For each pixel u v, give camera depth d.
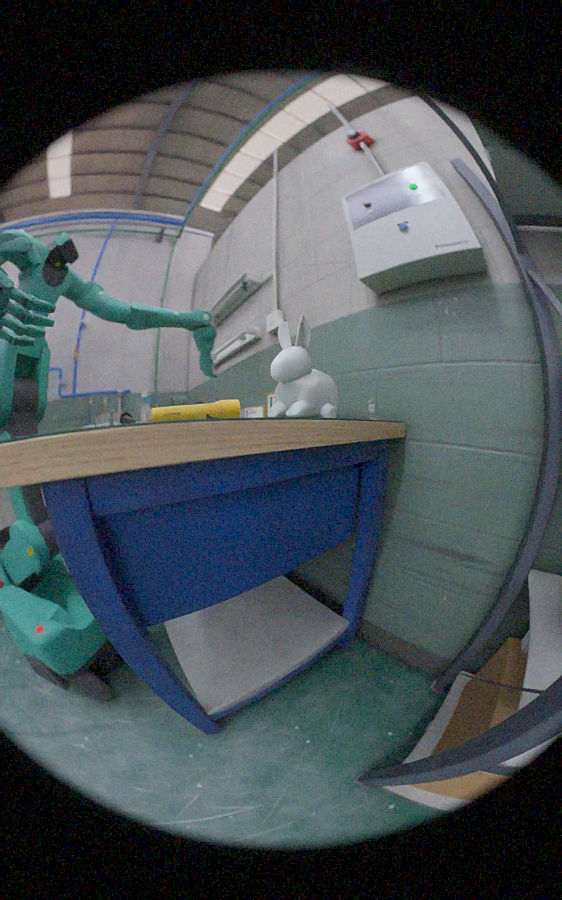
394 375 0.515
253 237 0.916
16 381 0.270
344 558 0.727
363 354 0.578
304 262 0.672
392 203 0.261
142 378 1.751
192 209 1.090
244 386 1.140
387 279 0.405
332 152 0.312
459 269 0.272
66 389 1.282
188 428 0.186
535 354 0.214
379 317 0.508
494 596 0.311
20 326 0.096
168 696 0.201
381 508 0.526
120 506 0.181
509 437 0.304
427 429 0.468
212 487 0.246
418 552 0.506
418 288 0.393
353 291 0.549
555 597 0.130
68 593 0.434
